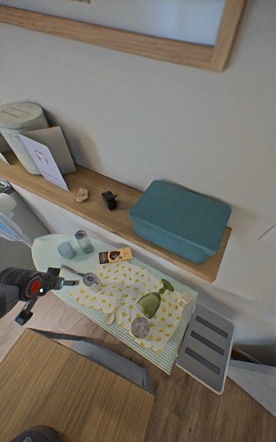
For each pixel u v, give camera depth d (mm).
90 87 405
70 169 603
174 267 894
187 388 1334
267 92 272
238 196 420
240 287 721
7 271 334
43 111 535
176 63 281
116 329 765
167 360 712
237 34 247
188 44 260
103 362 1280
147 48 286
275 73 256
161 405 1279
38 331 780
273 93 270
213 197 456
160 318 794
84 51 358
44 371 656
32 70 451
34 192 569
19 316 393
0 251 1319
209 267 430
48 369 660
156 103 359
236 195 420
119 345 1462
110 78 369
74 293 842
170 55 278
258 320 863
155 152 442
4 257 1369
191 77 303
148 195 439
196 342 773
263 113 291
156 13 262
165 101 348
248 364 969
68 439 569
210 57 258
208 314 837
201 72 292
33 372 654
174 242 403
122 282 879
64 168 591
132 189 579
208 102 315
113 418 596
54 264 923
